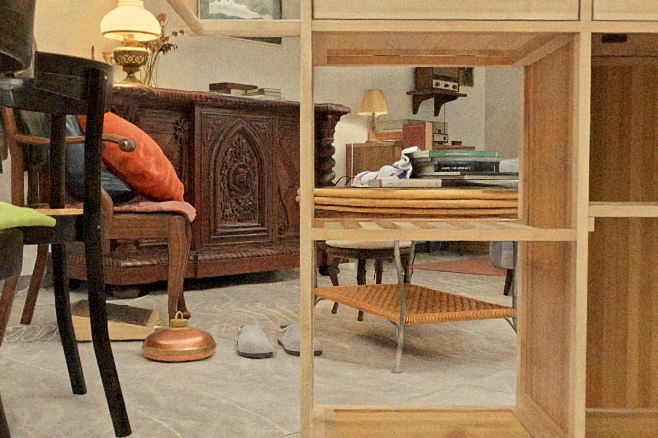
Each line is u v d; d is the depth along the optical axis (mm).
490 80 6922
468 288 4233
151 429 1802
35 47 2859
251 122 4351
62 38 4233
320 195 2690
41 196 3099
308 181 1180
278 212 4585
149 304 3648
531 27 1173
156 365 2433
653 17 1174
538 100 1442
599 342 1537
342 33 1191
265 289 4171
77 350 2082
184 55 4773
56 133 2029
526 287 1521
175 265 2693
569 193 1259
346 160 5730
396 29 1172
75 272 3992
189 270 4044
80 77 1689
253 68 5146
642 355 1538
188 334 2512
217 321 3206
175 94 3982
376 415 1509
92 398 2059
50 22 4184
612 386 1540
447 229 1189
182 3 1287
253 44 5139
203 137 4137
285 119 4602
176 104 4036
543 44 1285
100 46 4388
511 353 2618
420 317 2399
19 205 2679
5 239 1048
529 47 1372
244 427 1819
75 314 2783
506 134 6835
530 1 1172
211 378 2273
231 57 5019
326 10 1170
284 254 4453
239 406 1990
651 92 1518
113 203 2760
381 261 3479
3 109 2648
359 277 3201
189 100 4059
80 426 1823
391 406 1547
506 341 2817
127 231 2690
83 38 4316
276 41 5257
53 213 1829
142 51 4055
